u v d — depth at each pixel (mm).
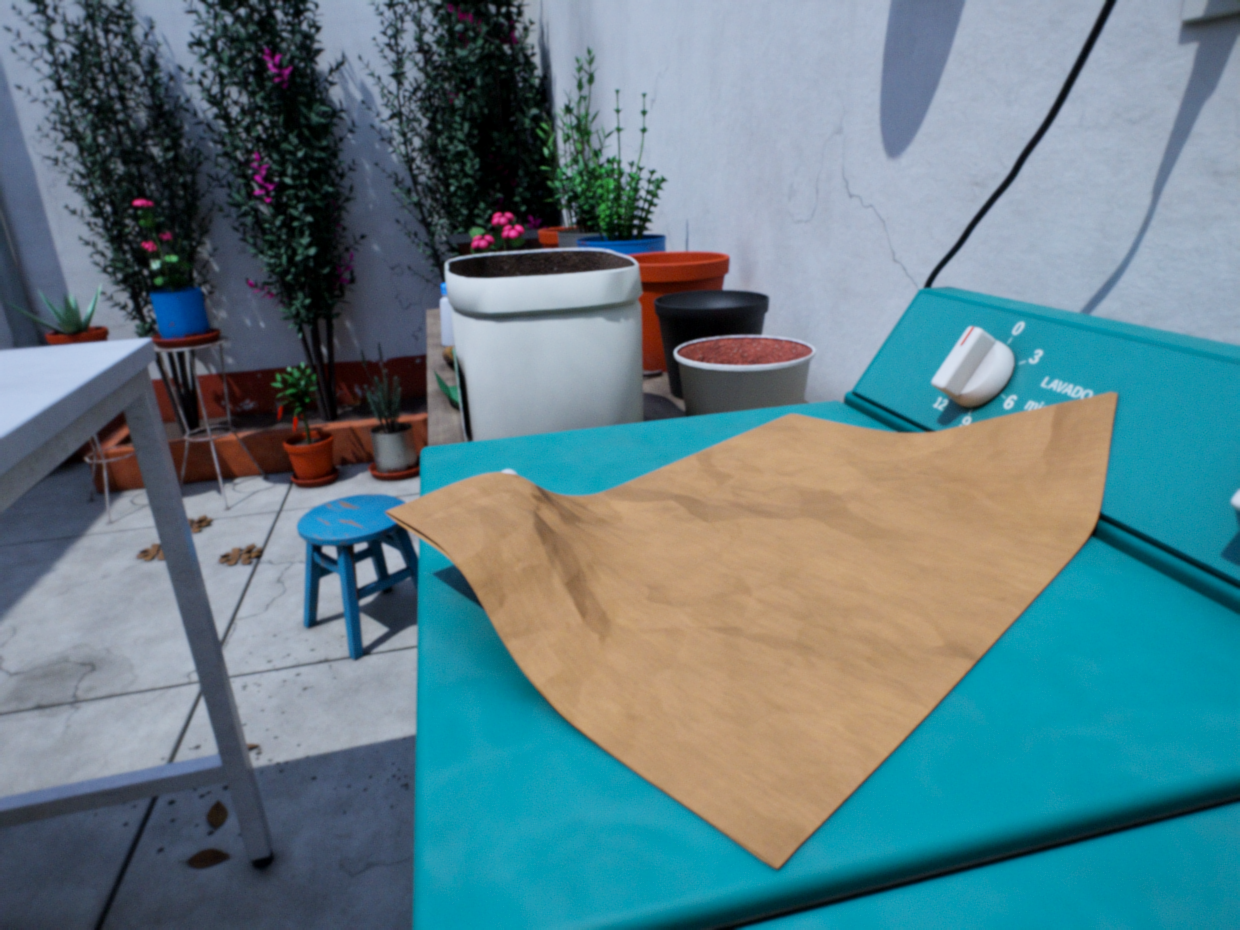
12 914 1224
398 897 1222
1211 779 252
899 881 232
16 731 1644
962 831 236
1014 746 268
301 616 2031
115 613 2089
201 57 2754
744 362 948
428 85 2953
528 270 949
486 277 938
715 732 279
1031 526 421
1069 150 576
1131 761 259
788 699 295
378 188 3203
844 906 214
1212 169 474
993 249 667
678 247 1522
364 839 1333
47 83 2840
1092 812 243
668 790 254
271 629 1978
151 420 1016
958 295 602
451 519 360
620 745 275
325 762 1514
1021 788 250
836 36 870
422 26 3047
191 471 2975
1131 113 523
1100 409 442
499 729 288
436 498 382
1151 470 402
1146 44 506
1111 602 350
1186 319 502
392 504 1931
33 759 1560
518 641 313
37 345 3045
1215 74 465
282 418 3302
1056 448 456
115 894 1253
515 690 309
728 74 1179
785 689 301
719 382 825
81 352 949
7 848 1349
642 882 223
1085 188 566
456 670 324
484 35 2454
